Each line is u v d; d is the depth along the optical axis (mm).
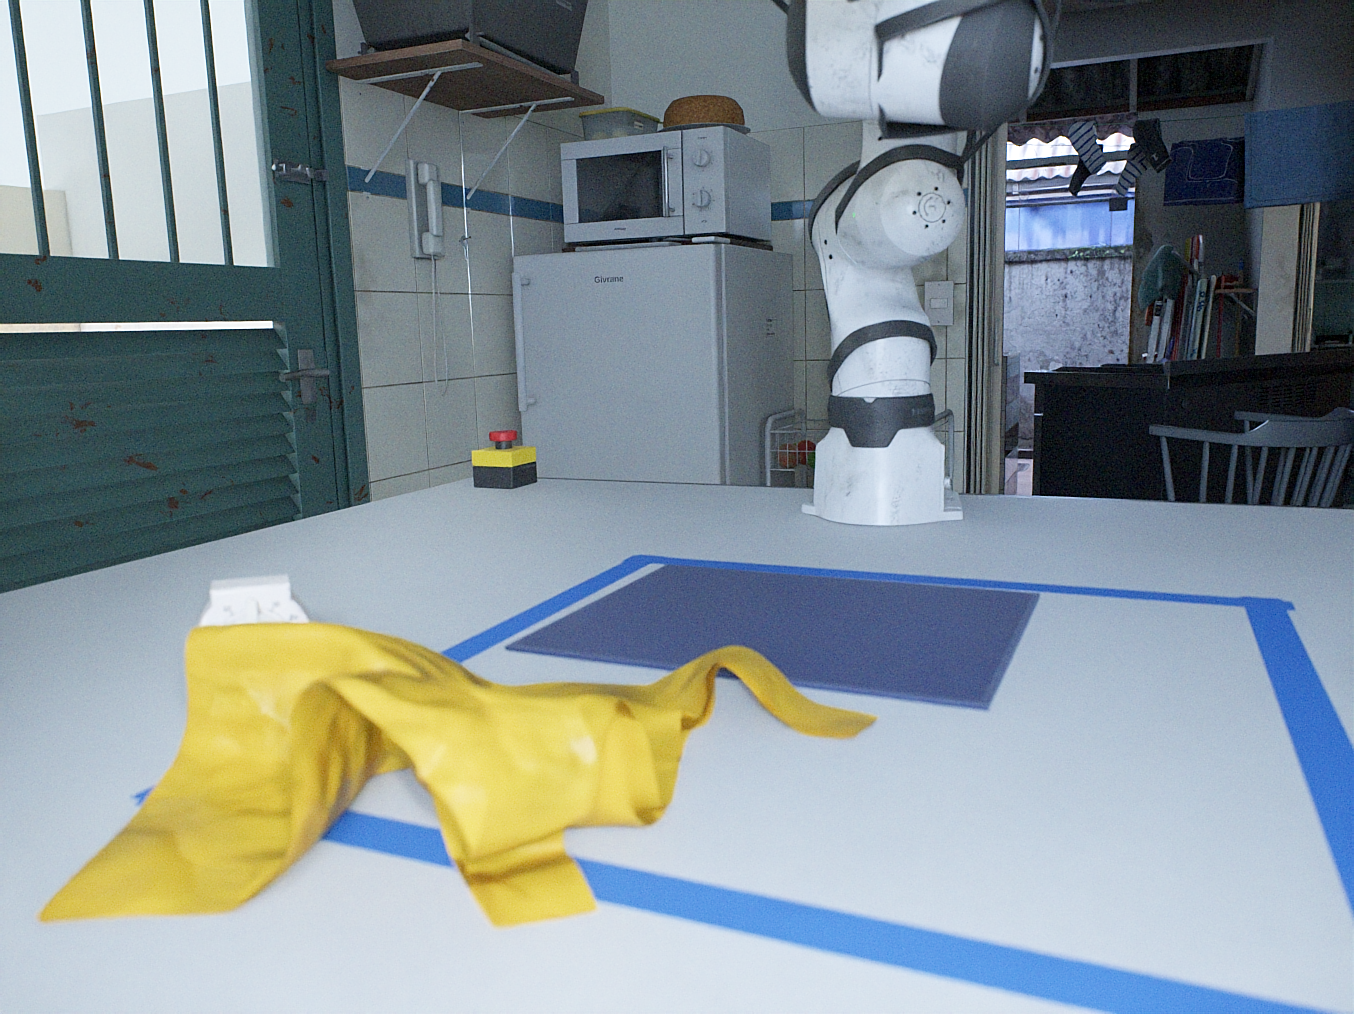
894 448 1143
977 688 628
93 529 1640
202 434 1829
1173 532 1071
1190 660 678
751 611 809
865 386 1141
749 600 841
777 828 468
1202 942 375
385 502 1403
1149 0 5552
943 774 519
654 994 355
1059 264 7844
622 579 938
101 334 1658
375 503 1397
